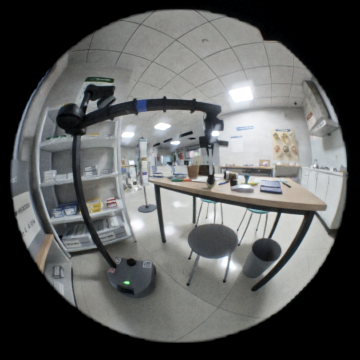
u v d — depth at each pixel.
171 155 11.383
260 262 0.278
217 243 0.404
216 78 1.205
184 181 0.673
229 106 2.263
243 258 0.534
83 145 0.626
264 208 0.264
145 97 1.874
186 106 0.294
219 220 1.292
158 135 5.506
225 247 0.362
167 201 2.237
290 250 0.121
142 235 1.018
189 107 0.301
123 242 0.833
